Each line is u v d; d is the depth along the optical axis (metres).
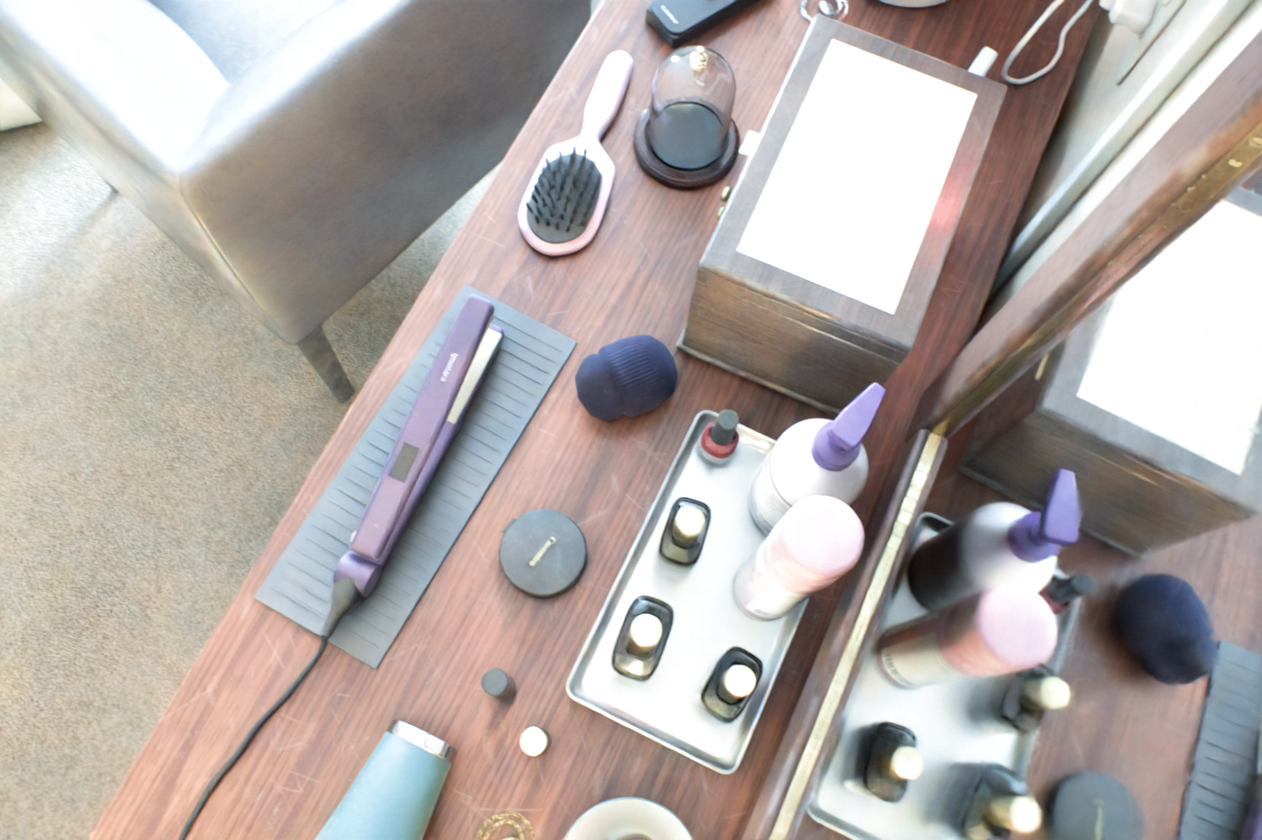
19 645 1.565
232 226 1.130
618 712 0.746
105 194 1.834
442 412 0.758
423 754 0.682
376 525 0.747
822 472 0.663
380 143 1.245
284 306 1.327
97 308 1.759
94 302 1.763
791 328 0.727
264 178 1.118
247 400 1.717
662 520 0.797
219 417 1.704
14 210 1.814
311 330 1.432
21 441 1.673
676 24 0.935
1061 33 0.978
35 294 1.762
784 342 0.752
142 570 1.613
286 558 0.773
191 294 1.776
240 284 1.230
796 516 0.581
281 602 0.762
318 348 1.518
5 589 1.593
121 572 1.611
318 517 0.785
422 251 1.826
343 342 1.760
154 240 1.808
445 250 1.829
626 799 0.707
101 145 1.128
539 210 0.856
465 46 1.250
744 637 0.769
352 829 0.652
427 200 1.436
